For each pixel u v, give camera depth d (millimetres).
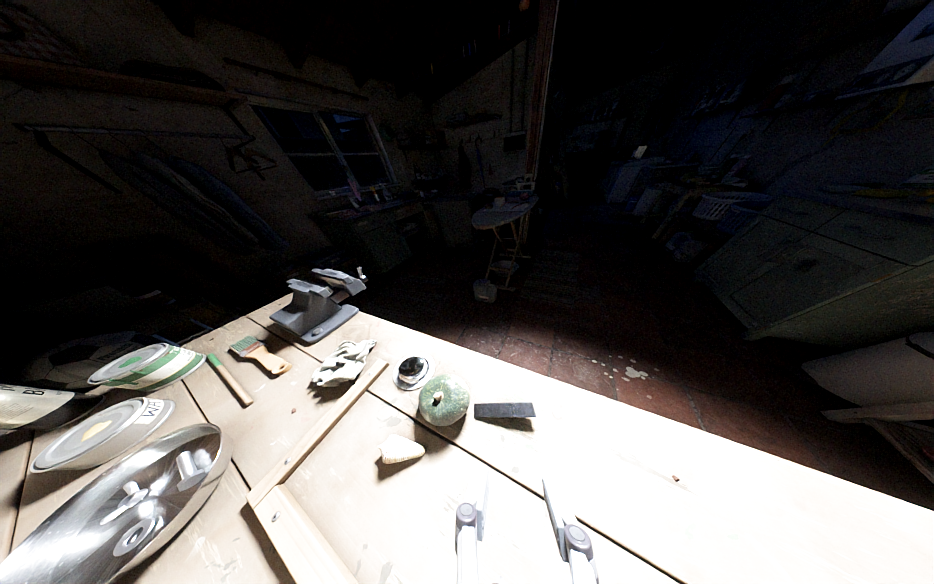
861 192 781
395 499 192
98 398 324
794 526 155
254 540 179
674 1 2217
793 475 178
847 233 741
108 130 797
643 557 151
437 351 342
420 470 208
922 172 771
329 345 383
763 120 1732
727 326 1115
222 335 447
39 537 176
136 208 1035
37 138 747
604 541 159
